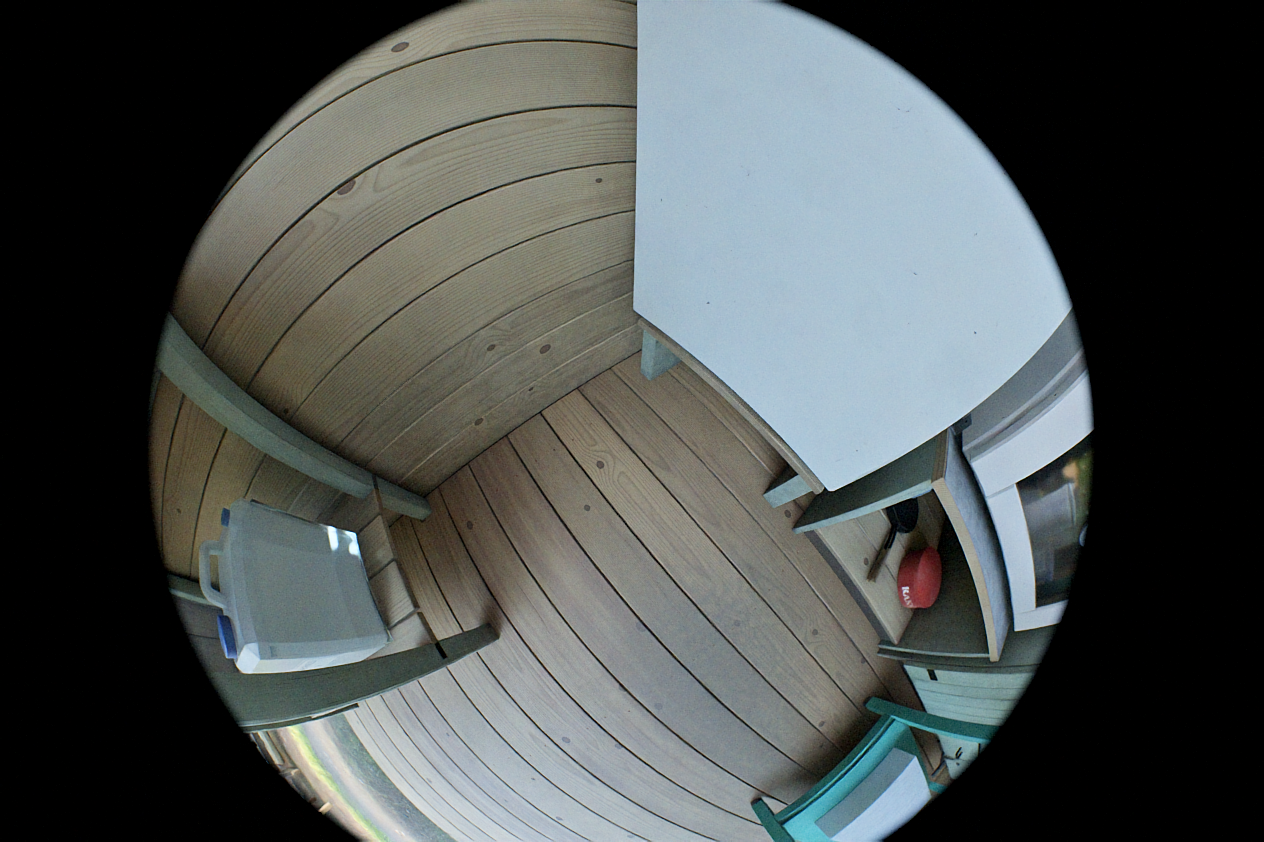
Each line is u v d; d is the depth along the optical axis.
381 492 0.407
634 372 0.752
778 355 0.309
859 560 0.437
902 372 0.166
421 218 0.192
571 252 0.390
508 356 0.490
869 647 0.385
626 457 0.643
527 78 0.087
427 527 0.565
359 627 0.216
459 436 0.550
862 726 0.253
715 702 0.391
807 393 0.302
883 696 0.286
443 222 0.217
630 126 0.216
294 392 0.190
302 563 0.175
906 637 0.303
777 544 0.546
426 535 0.556
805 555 0.527
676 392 0.721
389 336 0.282
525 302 0.418
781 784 0.216
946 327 0.097
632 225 0.407
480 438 0.607
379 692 0.127
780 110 0.074
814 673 0.389
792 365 0.299
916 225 0.069
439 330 0.342
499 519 0.580
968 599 0.176
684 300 0.389
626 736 0.360
